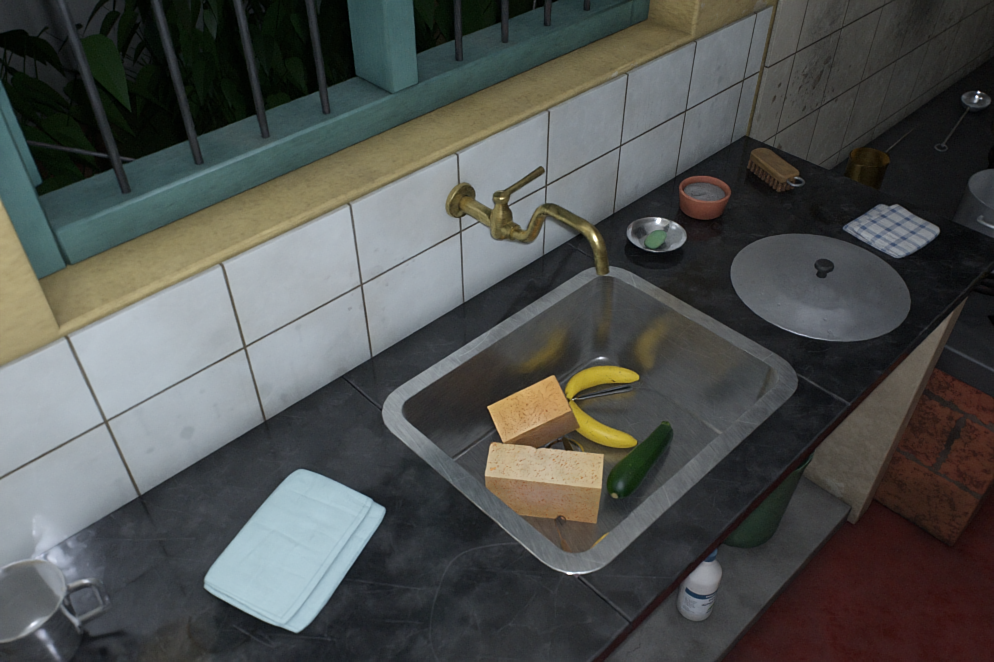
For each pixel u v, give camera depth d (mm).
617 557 1090
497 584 1062
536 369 1522
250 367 1195
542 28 1476
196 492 1171
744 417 1269
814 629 1934
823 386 1320
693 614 1864
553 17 1513
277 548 1088
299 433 1251
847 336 1402
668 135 1682
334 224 1175
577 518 1352
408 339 1405
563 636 1009
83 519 1117
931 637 1918
